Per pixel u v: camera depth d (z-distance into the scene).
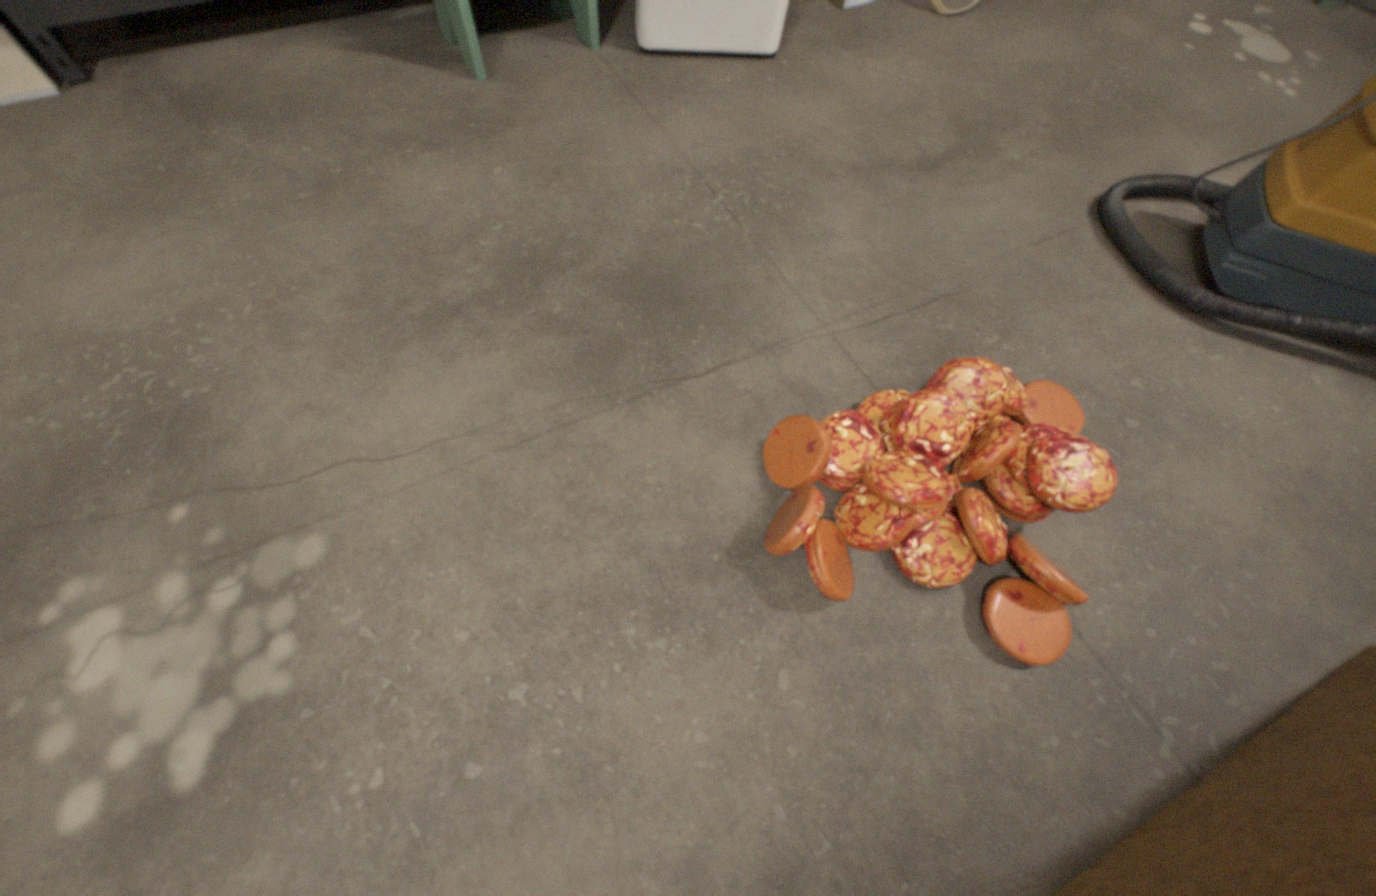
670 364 0.753
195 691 0.539
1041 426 0.625
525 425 0.698
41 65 1.045
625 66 1.115
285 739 0.521
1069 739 0.545
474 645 0.568
